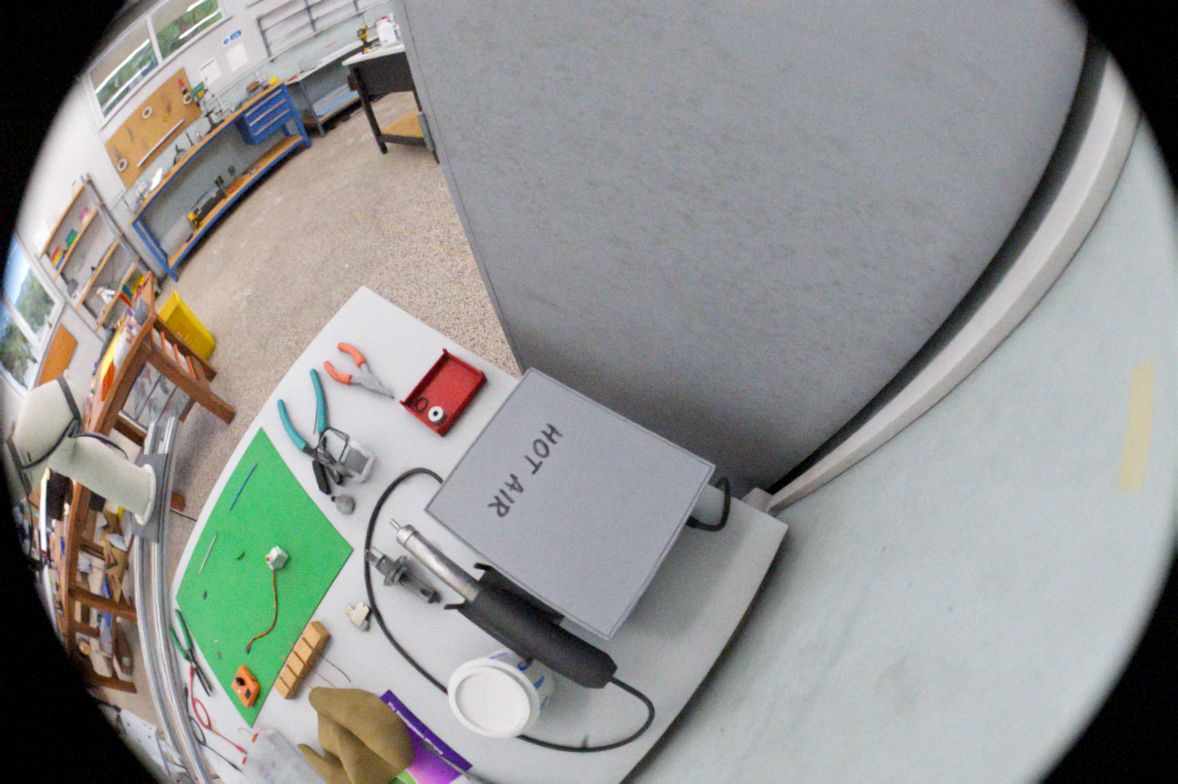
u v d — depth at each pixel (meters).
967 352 0.168
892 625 0.138
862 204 0.191
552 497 0.285
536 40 0.210
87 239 0.951
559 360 0.636
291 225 2.046
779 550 0.415
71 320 0.974
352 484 0.417
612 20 0.176
